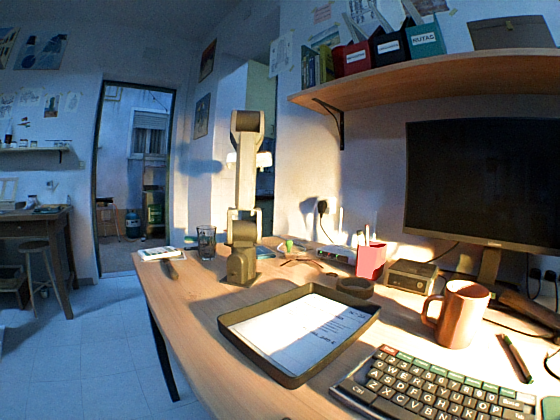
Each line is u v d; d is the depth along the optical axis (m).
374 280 0.545
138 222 3.713
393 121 0.714
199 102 2.062
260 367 0.246
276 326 0.347
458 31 0.449
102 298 1.525
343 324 0.347
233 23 1.610
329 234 0.964
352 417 0.162
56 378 0.581
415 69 0.445
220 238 1.954
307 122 1.038
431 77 0.460
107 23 1.455
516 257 0.394
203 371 0.236
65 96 1.385
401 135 0.696
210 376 0.229
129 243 3.319
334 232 0.943
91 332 1.061
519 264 0.383
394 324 0.340
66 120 1.441
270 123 2.535
